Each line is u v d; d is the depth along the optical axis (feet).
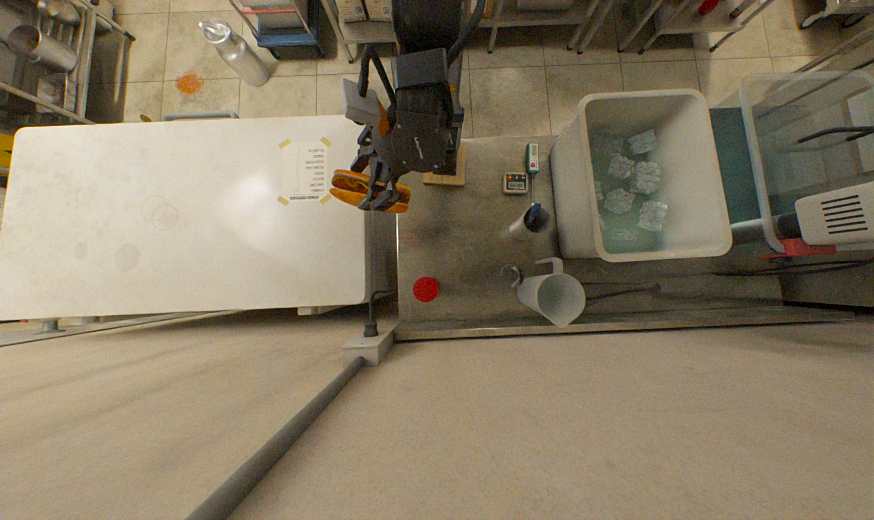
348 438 0.672
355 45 5.284
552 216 2.008
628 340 1.463
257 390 1.001
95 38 5.296
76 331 2.571
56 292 1.915
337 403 0.866
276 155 2.033
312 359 1.367
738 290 1.947
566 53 5.268
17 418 0.860
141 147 2.040
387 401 0.865
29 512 0.488
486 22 4.579
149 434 0.731
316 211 1.984
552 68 5.230
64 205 1.988
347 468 0.566
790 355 1.123
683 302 1.937
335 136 2.051
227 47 4.386
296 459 0.601
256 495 0.504
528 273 1.959
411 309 1.929
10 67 4.558
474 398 0.859
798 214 1.279
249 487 0.487
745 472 0.508
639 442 0.608
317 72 5.217
